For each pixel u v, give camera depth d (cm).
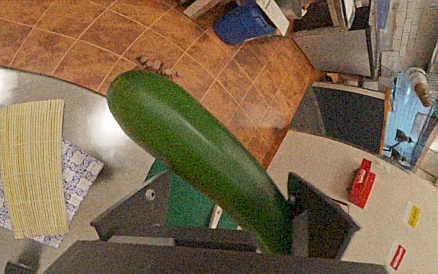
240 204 8.7
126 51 49.1
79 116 17.9
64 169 21.7
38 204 21.9
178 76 71.8
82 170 23.4
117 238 5.1
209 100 92.6
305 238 6.6
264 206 8.2
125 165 26.7
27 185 19.1
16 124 12.3
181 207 37.9
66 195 24.3
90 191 26.4
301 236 7.0
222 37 52.5
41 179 19.9
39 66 31.2
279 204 8.1
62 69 40.9
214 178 8.3
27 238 24.2
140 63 58.6
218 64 73.0
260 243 9.7
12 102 9.9
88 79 53.5
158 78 6.3
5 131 11.7
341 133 144.9
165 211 11.0
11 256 23.6
